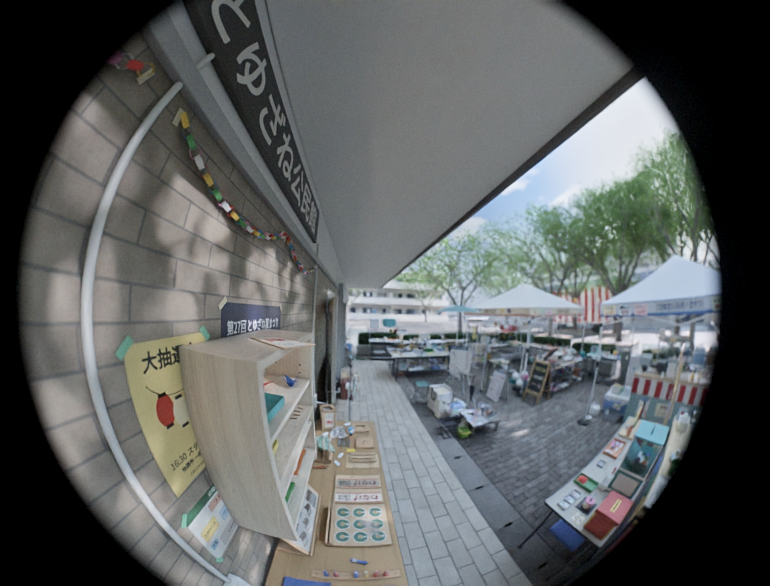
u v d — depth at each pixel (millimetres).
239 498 273
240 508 267
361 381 4882
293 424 596
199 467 251
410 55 396
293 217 1095
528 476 1110
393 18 216
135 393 155
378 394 4073
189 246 330
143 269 203
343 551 394
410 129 866
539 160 773
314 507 668
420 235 2567
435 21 200
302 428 580
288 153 766
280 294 982
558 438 1499
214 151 327
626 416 819
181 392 282
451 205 1699
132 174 125
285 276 1045
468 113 666
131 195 139
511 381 3700
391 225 2307
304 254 1420
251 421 302
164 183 210
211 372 303
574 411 1932
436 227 2257
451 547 579
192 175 283
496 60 300
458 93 556
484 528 679
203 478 245
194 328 361
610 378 2342
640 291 1004
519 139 719
